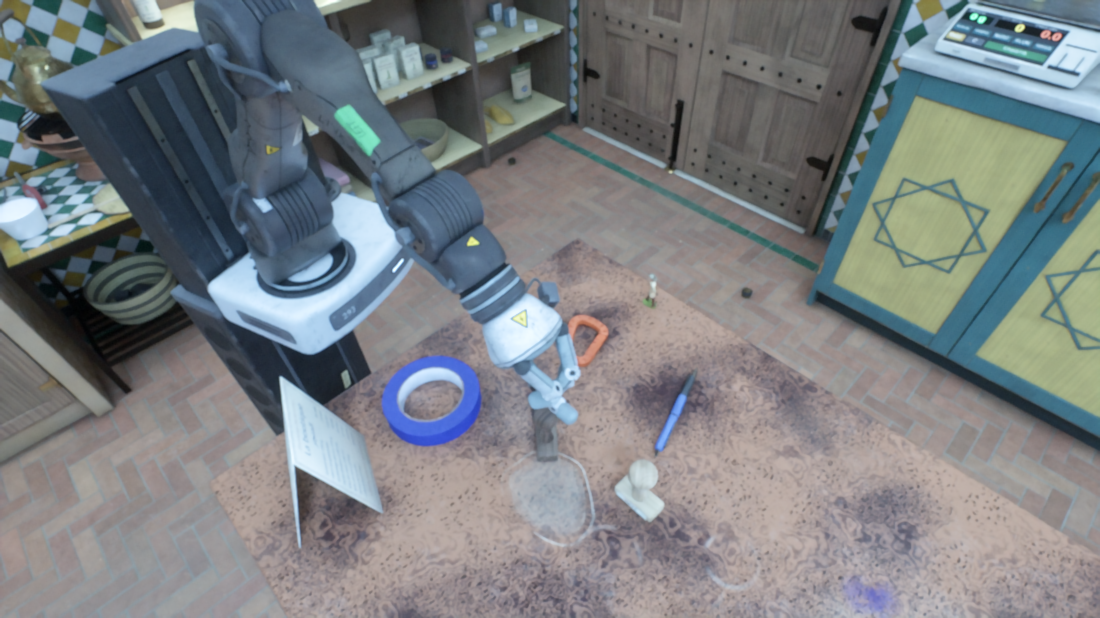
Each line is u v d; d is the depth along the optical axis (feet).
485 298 1.652
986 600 1.756
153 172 2.364
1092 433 5.189
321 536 1.958
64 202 5.542
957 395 5.839
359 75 1.591
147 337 6.230
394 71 7.320
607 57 8.663
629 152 9.210
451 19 7.614
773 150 7.433
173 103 2.342
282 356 3.312
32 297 5.098
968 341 5.506
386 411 2.207
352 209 3.093
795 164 7.338
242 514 2.021
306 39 1.528
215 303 2.856
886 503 1.976
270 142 2.010
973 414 5.675
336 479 1.823
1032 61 4.169
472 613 1.775
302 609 1.799
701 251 7.490
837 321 6.576
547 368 2.428
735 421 2.220
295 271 2.713
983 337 5.380
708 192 8.390
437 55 8.066
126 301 6.043
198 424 5.879
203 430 5.824
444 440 2.180
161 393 6.167
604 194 8.437
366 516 2.002
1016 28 4.306
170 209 2.476
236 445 5.692
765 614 1.748
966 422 5.620
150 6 5.545
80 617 4.632
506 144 9.232
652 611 1.763
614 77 8.738
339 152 8.191
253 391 3.447
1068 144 4.171
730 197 8.270
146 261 6.654
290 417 1.764
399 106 8.680
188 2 6.191
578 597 1.798
